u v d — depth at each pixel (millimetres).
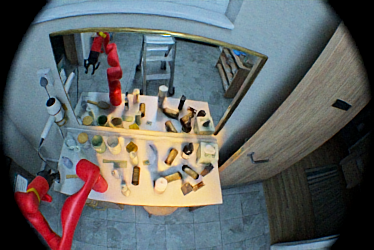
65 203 505
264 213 1748
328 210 1904
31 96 665
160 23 500
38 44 433
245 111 950
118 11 420
